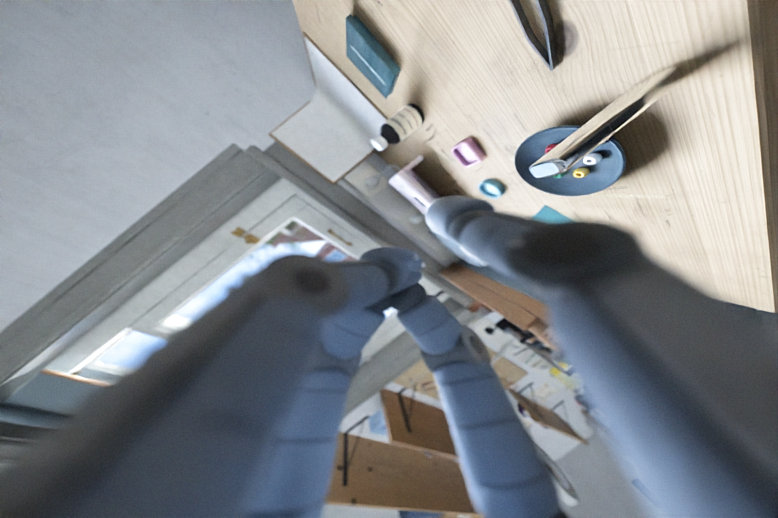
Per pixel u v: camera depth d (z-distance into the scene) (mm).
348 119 484
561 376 616
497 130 247
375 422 857
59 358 709
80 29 414
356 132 507
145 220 525
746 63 107
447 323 79
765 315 263
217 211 572
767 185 142
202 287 744
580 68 150
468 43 184
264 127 534
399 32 217
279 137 488
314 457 52
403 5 191
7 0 384
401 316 81
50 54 416
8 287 524
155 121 484
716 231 188
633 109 122
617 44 129
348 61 312
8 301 533
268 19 470
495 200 393
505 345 982
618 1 116
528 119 210
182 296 738
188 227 558
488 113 234
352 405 926
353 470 872
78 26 413
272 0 462
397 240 708
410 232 690
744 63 108
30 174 466
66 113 448
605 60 139
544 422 1037
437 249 730
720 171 151
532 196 313
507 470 51
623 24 121
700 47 112
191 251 692
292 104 532
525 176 262
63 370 724
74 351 712
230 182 547
